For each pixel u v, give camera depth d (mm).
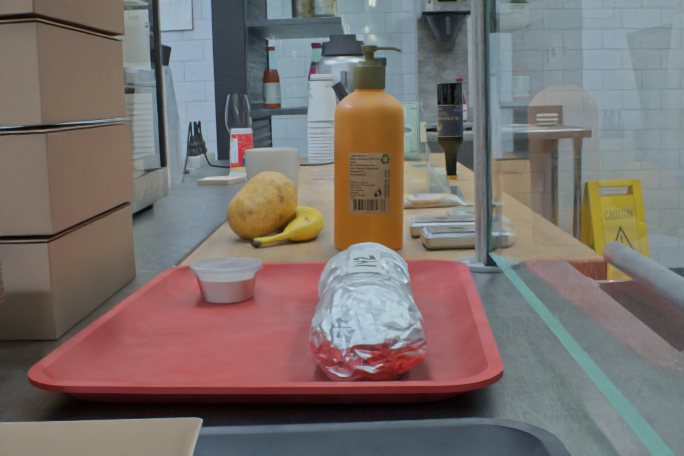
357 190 968
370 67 968
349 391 471
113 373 553
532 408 477
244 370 554
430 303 719
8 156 625
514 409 477
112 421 344
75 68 701
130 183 854
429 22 3921
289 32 2987
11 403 507
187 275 827
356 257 632
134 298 702
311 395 484
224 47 2672
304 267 832
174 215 1369
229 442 406
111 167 789
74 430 342
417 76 4140
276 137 4430
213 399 492
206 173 2180
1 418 481
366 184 965
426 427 409
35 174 626
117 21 817
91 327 612
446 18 3810
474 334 578
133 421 344
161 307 726
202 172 2216
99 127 755
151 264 951
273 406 495
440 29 3889
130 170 855
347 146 967
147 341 628
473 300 660
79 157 697
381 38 4350
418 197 1359
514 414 469
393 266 621
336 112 979
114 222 810
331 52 2487
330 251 999
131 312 677
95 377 545
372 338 507
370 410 484
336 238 999
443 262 820
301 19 2686
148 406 499
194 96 4407
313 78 2388
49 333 646
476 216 871
